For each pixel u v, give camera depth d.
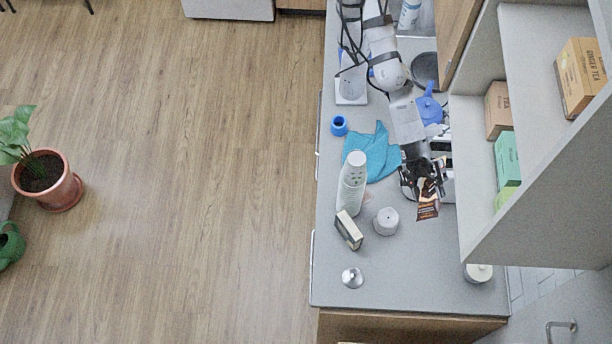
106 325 2.406
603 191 0.757
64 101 2.960
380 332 1.821
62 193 2.538
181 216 2.655
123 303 2.452
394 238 1.664
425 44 2.026
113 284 2.492
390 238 1.664
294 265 2.547
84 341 2.372
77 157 2.799
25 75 3.038
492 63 1.154
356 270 1.608
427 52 1.981
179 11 3.278
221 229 2.626
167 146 2.838
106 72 3.056
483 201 1.137
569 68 0.866
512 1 0.991
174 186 2.730
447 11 1.246
